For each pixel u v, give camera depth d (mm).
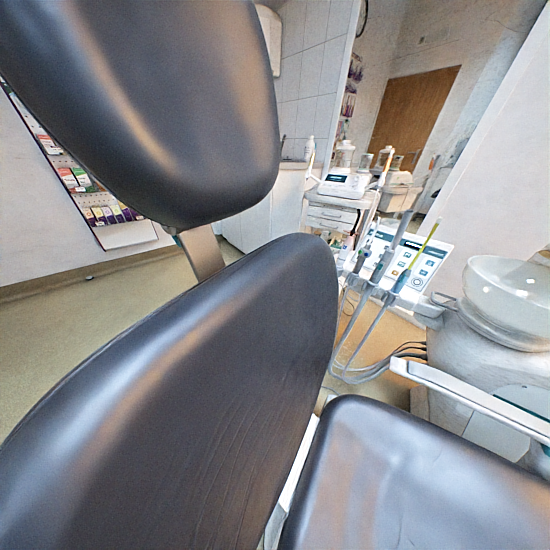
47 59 63
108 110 74
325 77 1205
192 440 138
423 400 766
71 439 84
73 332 1088
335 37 1087
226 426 175
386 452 432
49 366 921
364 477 401
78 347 1011
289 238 272
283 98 1491
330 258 326
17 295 1297
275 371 247
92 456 86
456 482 376
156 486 112
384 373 969
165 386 117
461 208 957
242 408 195
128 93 78
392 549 328
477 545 317
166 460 118
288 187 1314
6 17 58
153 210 109
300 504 364
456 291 1103
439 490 375
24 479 75
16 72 68
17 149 1029
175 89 101
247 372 194
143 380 109
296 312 281
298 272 268
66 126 77
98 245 1469
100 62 70
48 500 74
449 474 386
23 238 1196
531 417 364
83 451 84
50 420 87
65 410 89
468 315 441
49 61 64
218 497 167
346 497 378
